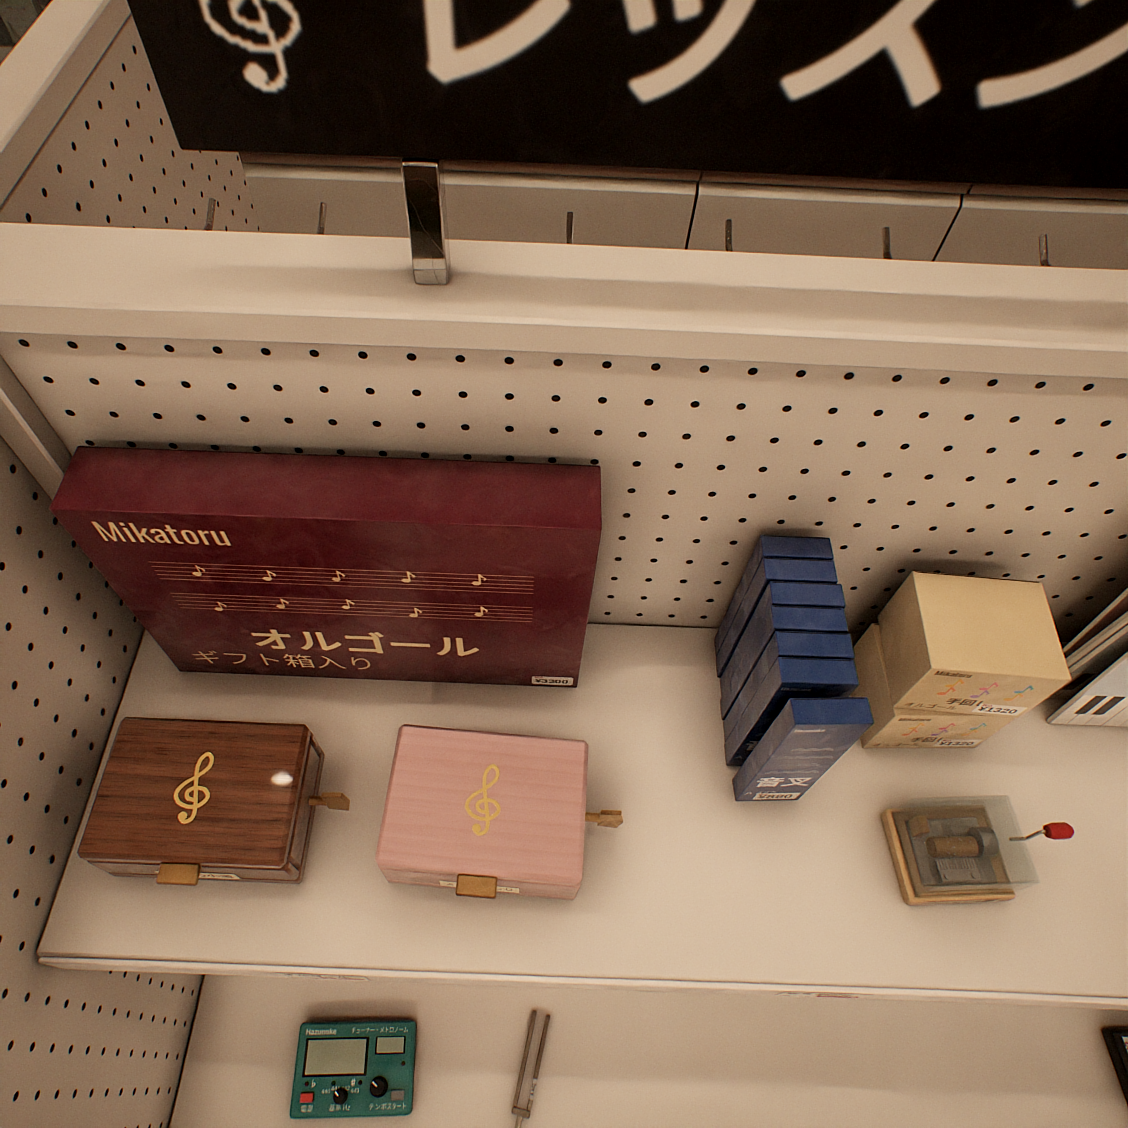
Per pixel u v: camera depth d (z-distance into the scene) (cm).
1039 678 47.4
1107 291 38.6
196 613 51.3
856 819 54.4
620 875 52.0
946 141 31.1
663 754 56.6
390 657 55.8
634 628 62.0
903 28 27.9
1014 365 37.5
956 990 49.0
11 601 45.4
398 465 44.3
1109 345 36.5
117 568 47.0
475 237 249.3
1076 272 39.4
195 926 49.6
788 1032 73.6
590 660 60.4
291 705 57.8
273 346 39.8
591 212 240.9
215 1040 72.0
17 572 45.8
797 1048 72.9
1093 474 46.0
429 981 50.3
